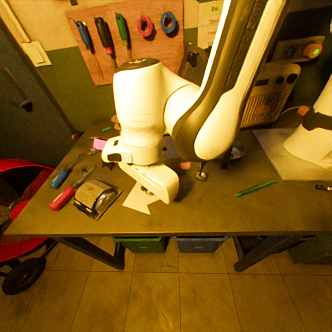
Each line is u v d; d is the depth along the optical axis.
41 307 0.924
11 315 0.913
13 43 0.617
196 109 0.171
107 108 0.822
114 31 0.576
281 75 0.466
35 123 0.946
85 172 0.529
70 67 0.680
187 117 0.179
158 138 0.275
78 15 0.546
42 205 0.459
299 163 0.445
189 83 0.242
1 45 0.655
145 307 0.868
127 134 0.259
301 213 0.349
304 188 0.395
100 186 0.427
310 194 0.381
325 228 0.321
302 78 0.686
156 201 0.421
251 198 0.392
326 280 0.860
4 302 0.965
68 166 0.586
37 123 0.945
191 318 0.814
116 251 0.964
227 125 0.179
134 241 0.856
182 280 0.938
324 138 0.398
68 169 0.544
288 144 0.488
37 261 1.009
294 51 0.579
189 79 0.435
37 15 0.558
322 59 0.632
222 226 0.349
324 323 0.747
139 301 0.890
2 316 0.915
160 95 0.224
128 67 0.194
